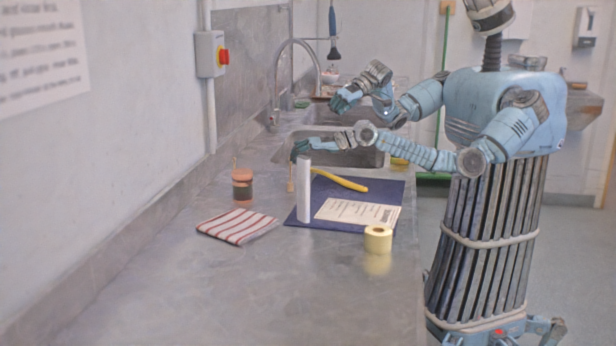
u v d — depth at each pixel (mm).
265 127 2338
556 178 3783
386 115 1769
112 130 1092
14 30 784
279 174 1741
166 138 1358
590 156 3689
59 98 904
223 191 1590
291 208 1470
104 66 1045
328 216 1405
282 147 2097
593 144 3660
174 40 1367
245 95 2040
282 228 1345
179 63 1408
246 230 1315
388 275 1126
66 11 906
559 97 1744
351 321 967
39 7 836
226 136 1839
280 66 2619
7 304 810
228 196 1552
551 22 3447
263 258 1194
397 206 1474
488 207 1832
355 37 3691
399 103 1858
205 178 1616
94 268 1024
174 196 1390
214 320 967
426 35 3606
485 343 1995
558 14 3424
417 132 3840
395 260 1189
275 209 1462
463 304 1965
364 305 1017
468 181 1883
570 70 3525
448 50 3616
